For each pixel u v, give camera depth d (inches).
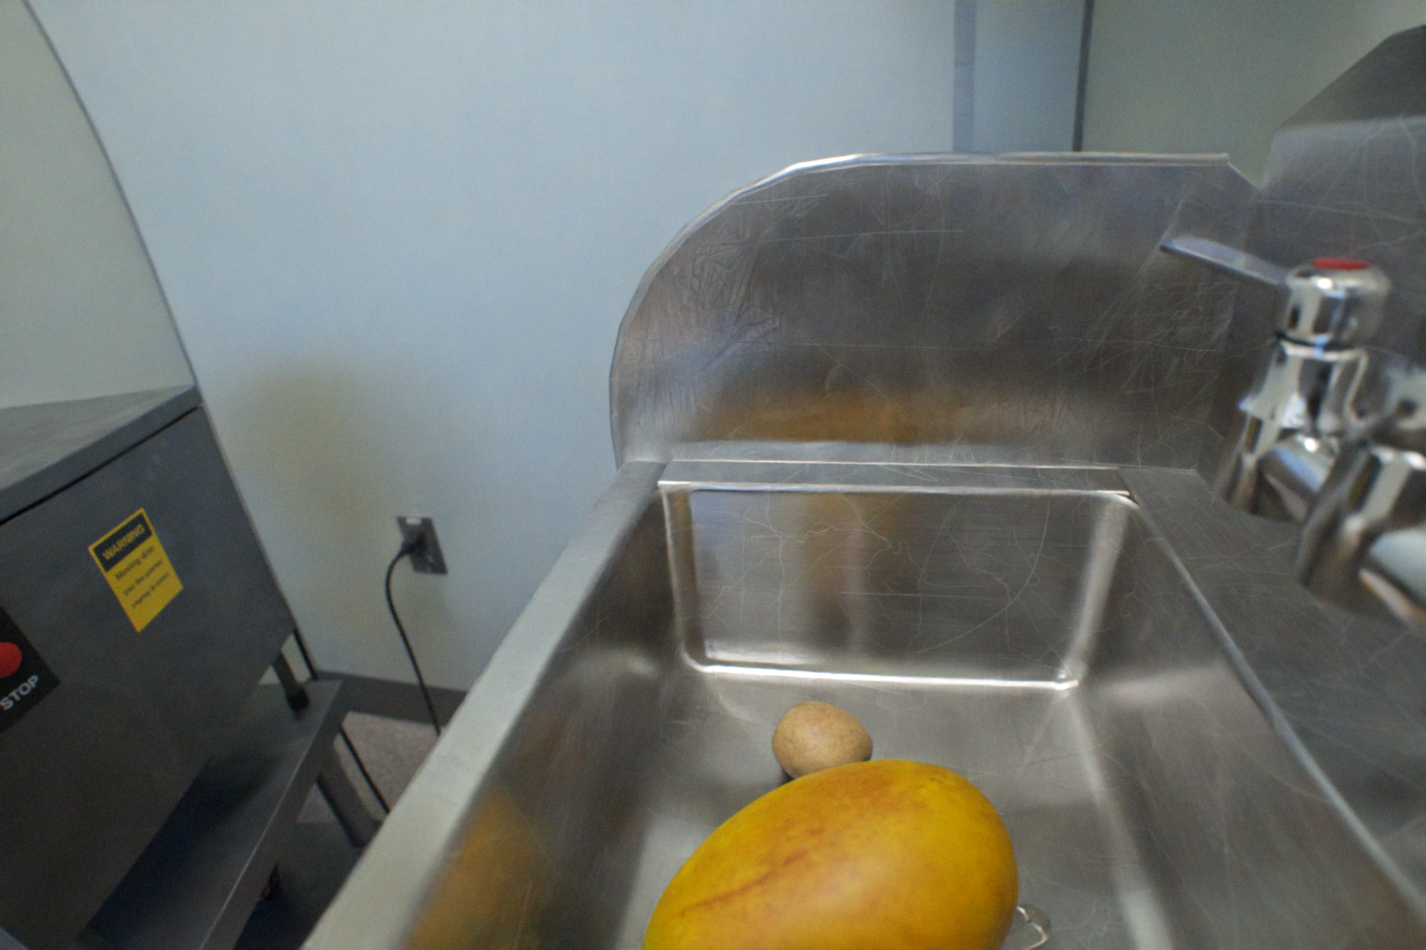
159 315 39.73
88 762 19.01
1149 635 12.17
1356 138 9.16
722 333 14.91
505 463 40.87
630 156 31.33
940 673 16.19
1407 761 7.35
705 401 15.74
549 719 9.99
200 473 25.58
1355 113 9.35
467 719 9.43
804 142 29.69
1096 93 24.96
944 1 25.87
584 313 35.52
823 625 16.49
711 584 16.52
